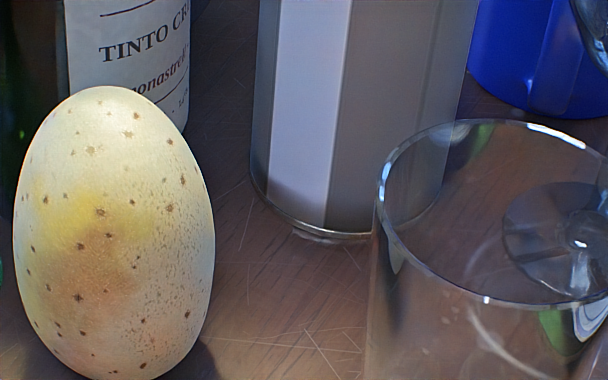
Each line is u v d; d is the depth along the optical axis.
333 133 0.420
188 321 0.367
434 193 0.463
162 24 0.388
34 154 0.346
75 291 0.347
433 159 0.443
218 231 0.450
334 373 0.407
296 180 0.441
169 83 0.407
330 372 0.408
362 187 0.435
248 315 0.422
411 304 0.432
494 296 0.438
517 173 0.487
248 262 0.440
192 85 0.509
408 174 0.438
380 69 0.400
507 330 0.427
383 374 0.409
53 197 0.338
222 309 0.423
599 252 0.459
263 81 0.431
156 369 0.375
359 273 0.441
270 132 0.439
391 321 0.426
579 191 0.482
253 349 0.412
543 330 0.429
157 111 0.346
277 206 0.456
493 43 0.506
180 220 0.343
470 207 0.470
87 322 0.354
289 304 0.427
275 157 0.443
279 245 0.447
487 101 0.518
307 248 0.448
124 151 0.333
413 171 0.438
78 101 0.341
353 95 0.407
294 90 0.416
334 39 0.394
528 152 0.496
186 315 0.364
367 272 0.441
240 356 0.409
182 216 0.344
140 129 0.336
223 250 0.443
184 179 0.343
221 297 0.427
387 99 0.409
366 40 0.392
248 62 0.523
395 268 0.444
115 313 0.350
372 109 0.411
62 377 0.397
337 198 0.439
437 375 0.410
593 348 0.425
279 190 0.450
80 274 0.343
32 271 0.355
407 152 0.429
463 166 0.487
